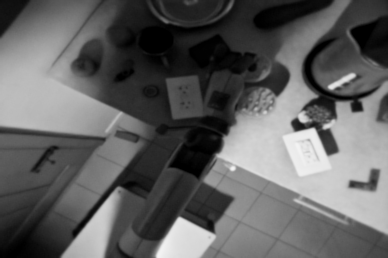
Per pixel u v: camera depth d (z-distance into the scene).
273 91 0.781
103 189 1.668
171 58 0.761
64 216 1.664
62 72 0.795
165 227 0.619
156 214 0.608
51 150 1.159
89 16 0.832
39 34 0.708
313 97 0.778
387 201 0.757
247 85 0.783
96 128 1.459
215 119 0.611
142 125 1.688
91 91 0.790
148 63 0.792
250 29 0.793
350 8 0.792
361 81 0.639
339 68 0.643
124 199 1.364
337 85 0.695
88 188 1.670
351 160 0.766
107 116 1.485
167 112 0.783
